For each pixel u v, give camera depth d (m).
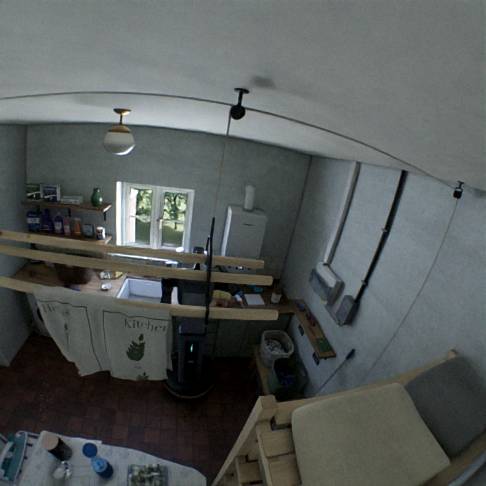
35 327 2.163
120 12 0.177
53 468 0.641
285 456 0.549
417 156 0.665
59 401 1.582
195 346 1.821
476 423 0.337
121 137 1.017
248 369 2.610
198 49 0.296
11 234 0.583
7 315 1.739
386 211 1.323
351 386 1.370
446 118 0.274
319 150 1.640
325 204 2.106
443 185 0.890
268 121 0.912
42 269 2.163
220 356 2.651
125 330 0.554
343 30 0.173
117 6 0.164
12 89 0.431
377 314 1.297
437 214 0.931
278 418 0.487
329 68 0.281
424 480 0.239
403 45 0.156
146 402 1.939
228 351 2.643
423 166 0.796
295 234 2.718
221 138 2.226
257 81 0.426
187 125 1.632
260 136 1.627
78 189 2.163
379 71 0.234
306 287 2.307
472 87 0.157
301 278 2.442
